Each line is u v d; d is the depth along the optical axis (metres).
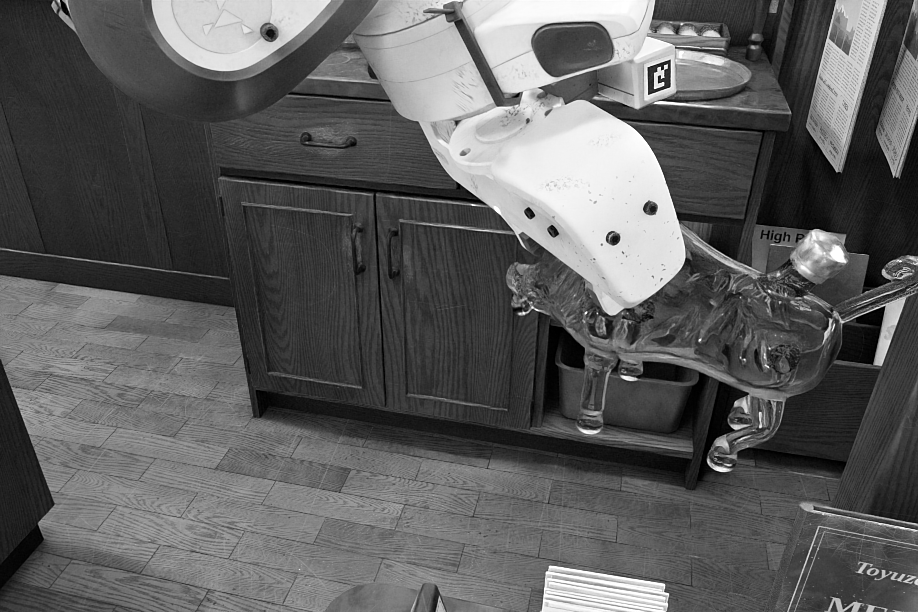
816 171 1.725
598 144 0.331
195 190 2.174
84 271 2.418
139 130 2.112
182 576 1.501
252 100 0.288
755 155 1.291
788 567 0.506
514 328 1.578
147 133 2.115
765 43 1.644
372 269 1.585
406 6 0.308
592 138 0.336
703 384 1.638
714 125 1.279
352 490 1.703
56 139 2.195
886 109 1.543
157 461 1.775
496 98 0.330
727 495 1.699
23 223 2.381
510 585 1.491
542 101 0.391
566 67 0.321
